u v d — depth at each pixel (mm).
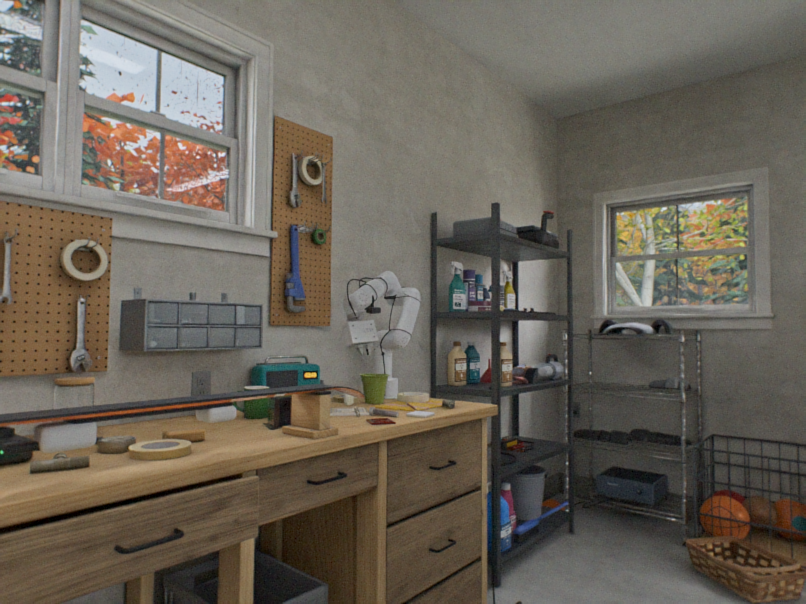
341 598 1722
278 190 2072
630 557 2858
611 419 3774
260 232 1977
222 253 1906
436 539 1821
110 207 1578
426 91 2858
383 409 1954
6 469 1091
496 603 2365
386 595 1625
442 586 1840
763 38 2982
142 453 1177
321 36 2294
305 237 2169
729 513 2875
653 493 3191
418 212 2778
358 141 2451
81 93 1622
